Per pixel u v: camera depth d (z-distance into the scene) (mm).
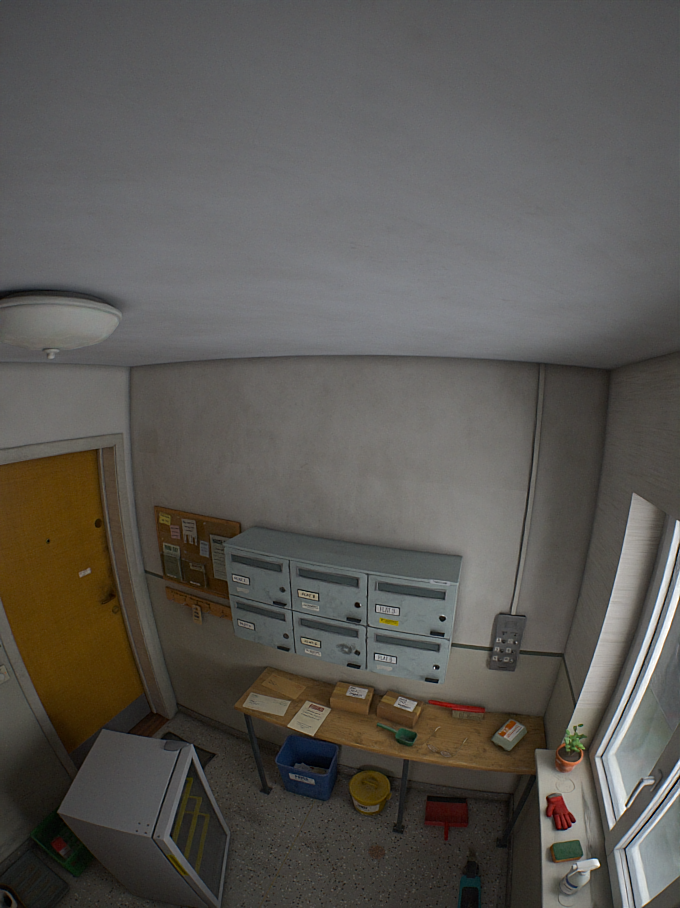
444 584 1298
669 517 968
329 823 1538
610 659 1107
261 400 1630
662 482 825
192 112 150
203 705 2122
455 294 580
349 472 1586
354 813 1623
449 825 1545
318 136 194
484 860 1309
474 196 270
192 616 1967
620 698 1043
